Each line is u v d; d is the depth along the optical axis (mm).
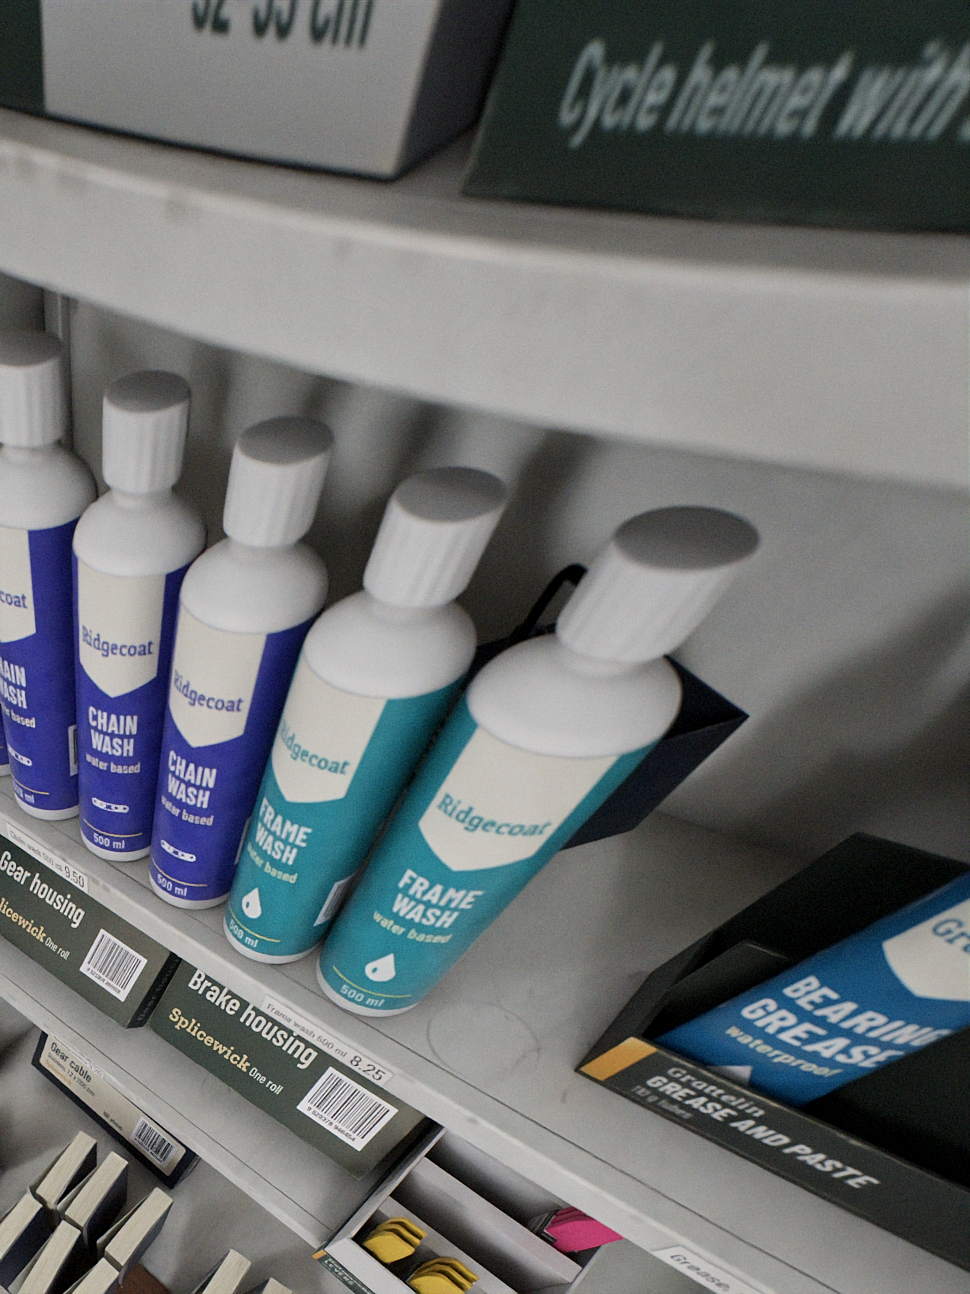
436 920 283
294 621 259
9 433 290
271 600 255
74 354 485
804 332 137
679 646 366
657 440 155
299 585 257
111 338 462
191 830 344
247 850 329
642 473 340
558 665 215
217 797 323
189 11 182
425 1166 509
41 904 670
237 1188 971
